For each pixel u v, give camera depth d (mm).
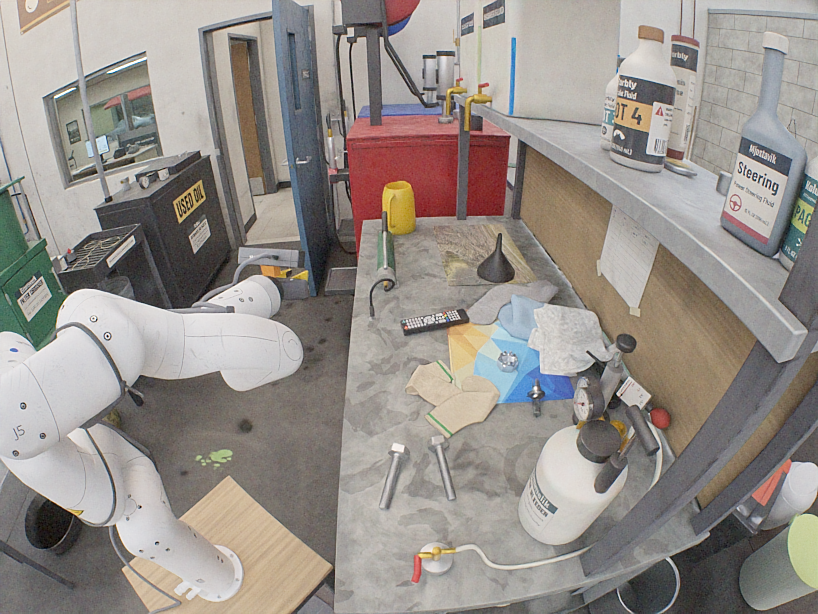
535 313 1049
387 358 958
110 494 332
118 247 1732
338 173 1779
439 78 1713
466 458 714
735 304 230
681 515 541
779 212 224
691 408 604
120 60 2260
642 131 419
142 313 356
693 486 289
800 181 201
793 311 180
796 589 605
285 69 1873
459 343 994
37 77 2077
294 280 640
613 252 902
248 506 704
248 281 569
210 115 2715
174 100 2587
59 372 224
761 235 248
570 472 457
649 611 849
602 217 944
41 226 3038
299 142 2299
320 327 2498
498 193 1780
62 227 3099
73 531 1113
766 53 183
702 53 2399
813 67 1267
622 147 454
